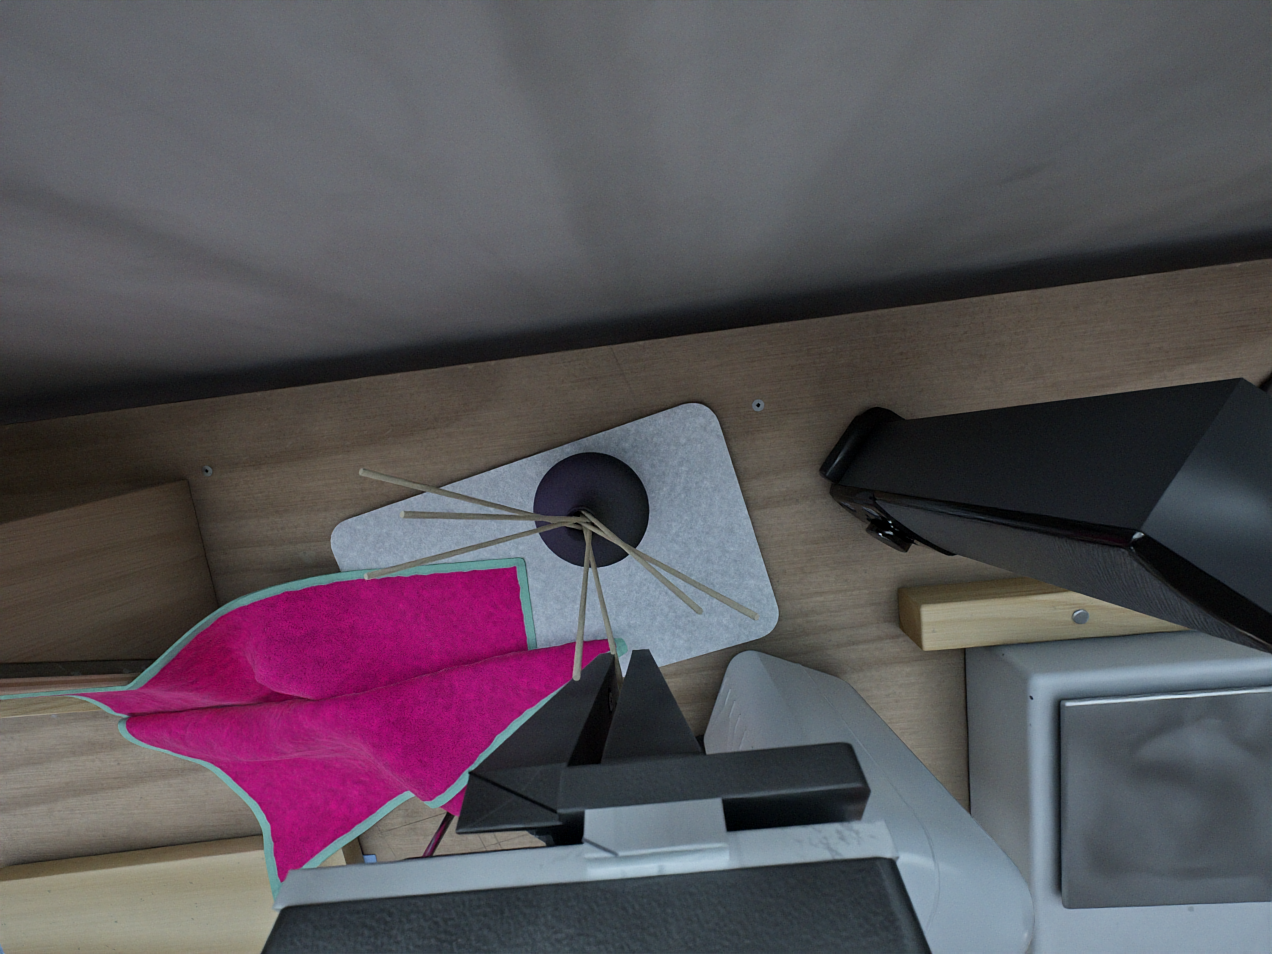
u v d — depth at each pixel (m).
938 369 0.294
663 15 0.081
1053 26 0.095
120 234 0.132
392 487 0.326
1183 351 0.285
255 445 0.328
